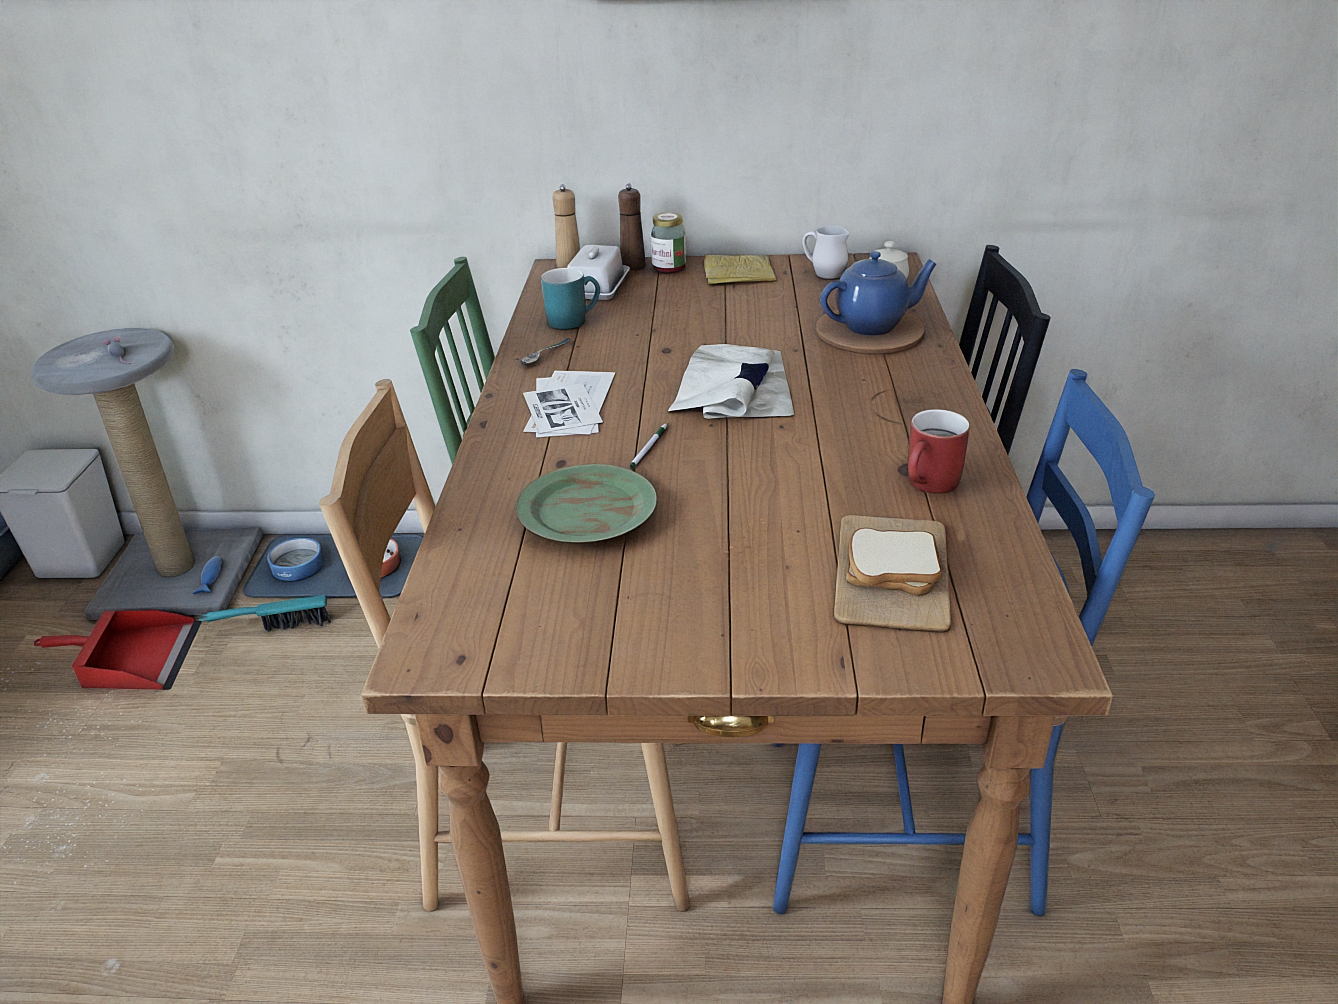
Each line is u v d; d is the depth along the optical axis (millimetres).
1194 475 2642
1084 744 2115
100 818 2038
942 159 2244
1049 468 1693
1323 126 2171
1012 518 1470
